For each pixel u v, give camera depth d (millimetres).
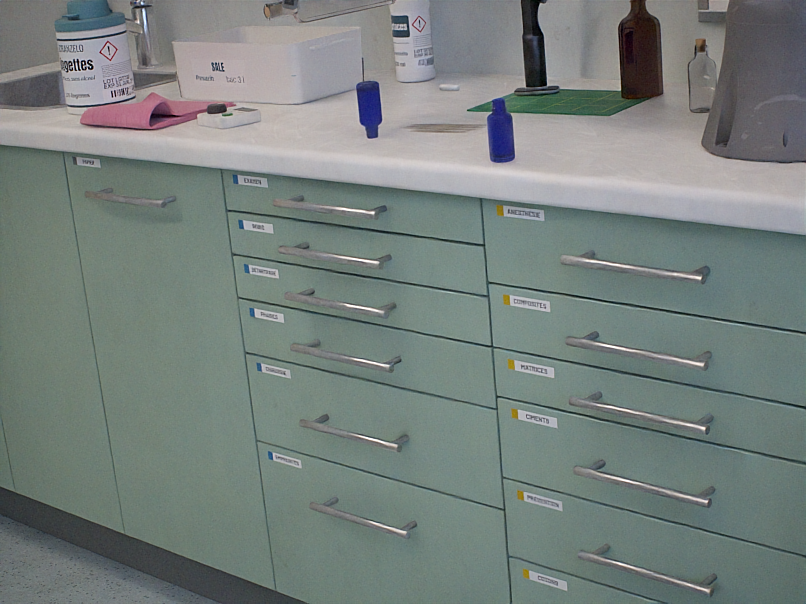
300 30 2621
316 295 2182
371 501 2232
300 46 2416
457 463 2086
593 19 2396
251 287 2275
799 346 1667
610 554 1945
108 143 2362
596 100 2227
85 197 2498
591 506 1943
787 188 1633
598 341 1815
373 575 2279
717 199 1650
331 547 2327
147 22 3008
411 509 2178
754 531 1780
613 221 1790
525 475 2006
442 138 2069
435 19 2615
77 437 2730
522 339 1940
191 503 2547
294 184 2145
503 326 1956
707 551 1837
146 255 2430
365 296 2114
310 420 2272
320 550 2348
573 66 2449
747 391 1731
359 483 2238
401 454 2158
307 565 2381
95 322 2584
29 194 2608
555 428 1946
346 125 2229
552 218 1850
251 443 2387
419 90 2473
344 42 2480
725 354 1737
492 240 1926
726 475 1785
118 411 2615
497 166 1867
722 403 1759
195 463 2505
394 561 2236
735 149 1785
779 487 1739
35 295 2688
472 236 1947
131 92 2571
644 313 1798
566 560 2000
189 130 2310
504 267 1926
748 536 1788
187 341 2422
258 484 2405
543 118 2143
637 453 1867
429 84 2523
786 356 1682
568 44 2443
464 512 2105
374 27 2716
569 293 1866
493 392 2002
